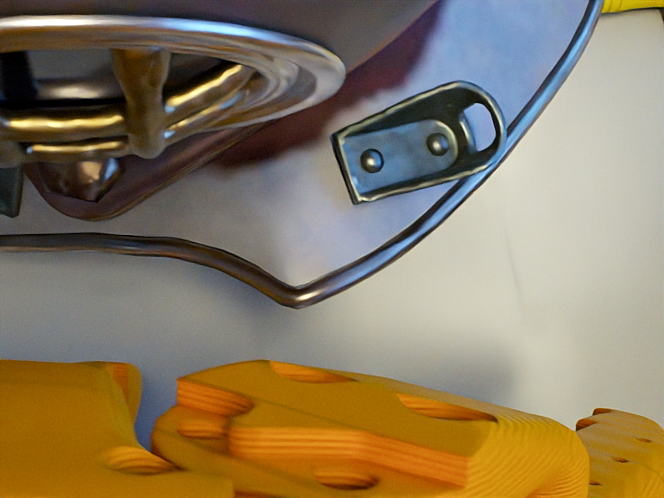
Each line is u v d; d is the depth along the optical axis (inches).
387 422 2.02
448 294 6.75
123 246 5.36
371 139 5.14
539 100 5.81
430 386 6.76
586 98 6.72
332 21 2.69
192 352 6.79
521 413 2.53
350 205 5.12
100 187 4.78
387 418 2.05
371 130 5.12
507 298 6.74
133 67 2.58
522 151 6.73
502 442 2.03
